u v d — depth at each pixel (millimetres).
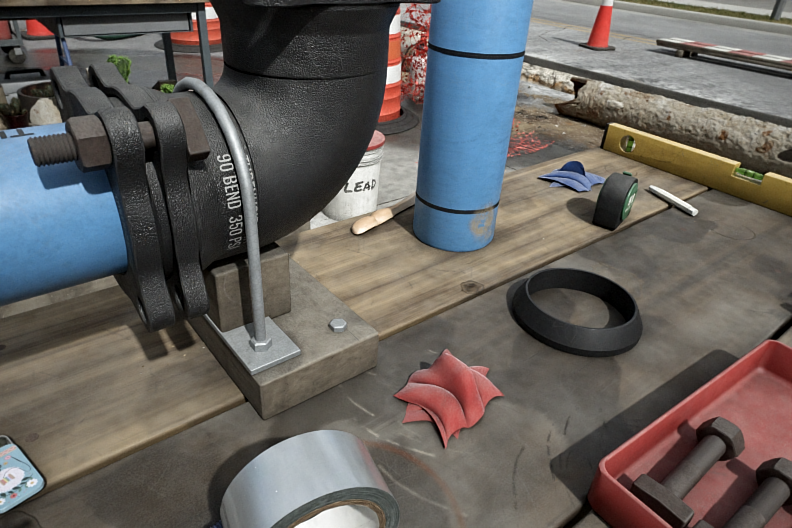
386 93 3756
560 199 972
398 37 3690
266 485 330
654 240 857
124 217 381
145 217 386
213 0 434
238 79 457
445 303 679
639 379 579
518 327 644
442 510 434
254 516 321
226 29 448
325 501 322
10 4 2283
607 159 1168
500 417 522
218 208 428
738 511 423
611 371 587
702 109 3661
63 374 537
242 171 424
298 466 334
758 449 500
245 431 490
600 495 427
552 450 492
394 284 707
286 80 440
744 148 3442
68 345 573
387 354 590
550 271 704
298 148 456
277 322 552
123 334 593
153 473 447
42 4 2349
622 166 1136
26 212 362
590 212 933
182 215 402
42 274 384
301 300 587
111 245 402
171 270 442
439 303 677
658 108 3803
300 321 556
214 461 461
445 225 769
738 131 3474
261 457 345
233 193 432
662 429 483
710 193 1037
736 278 771
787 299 732
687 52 7160
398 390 544
